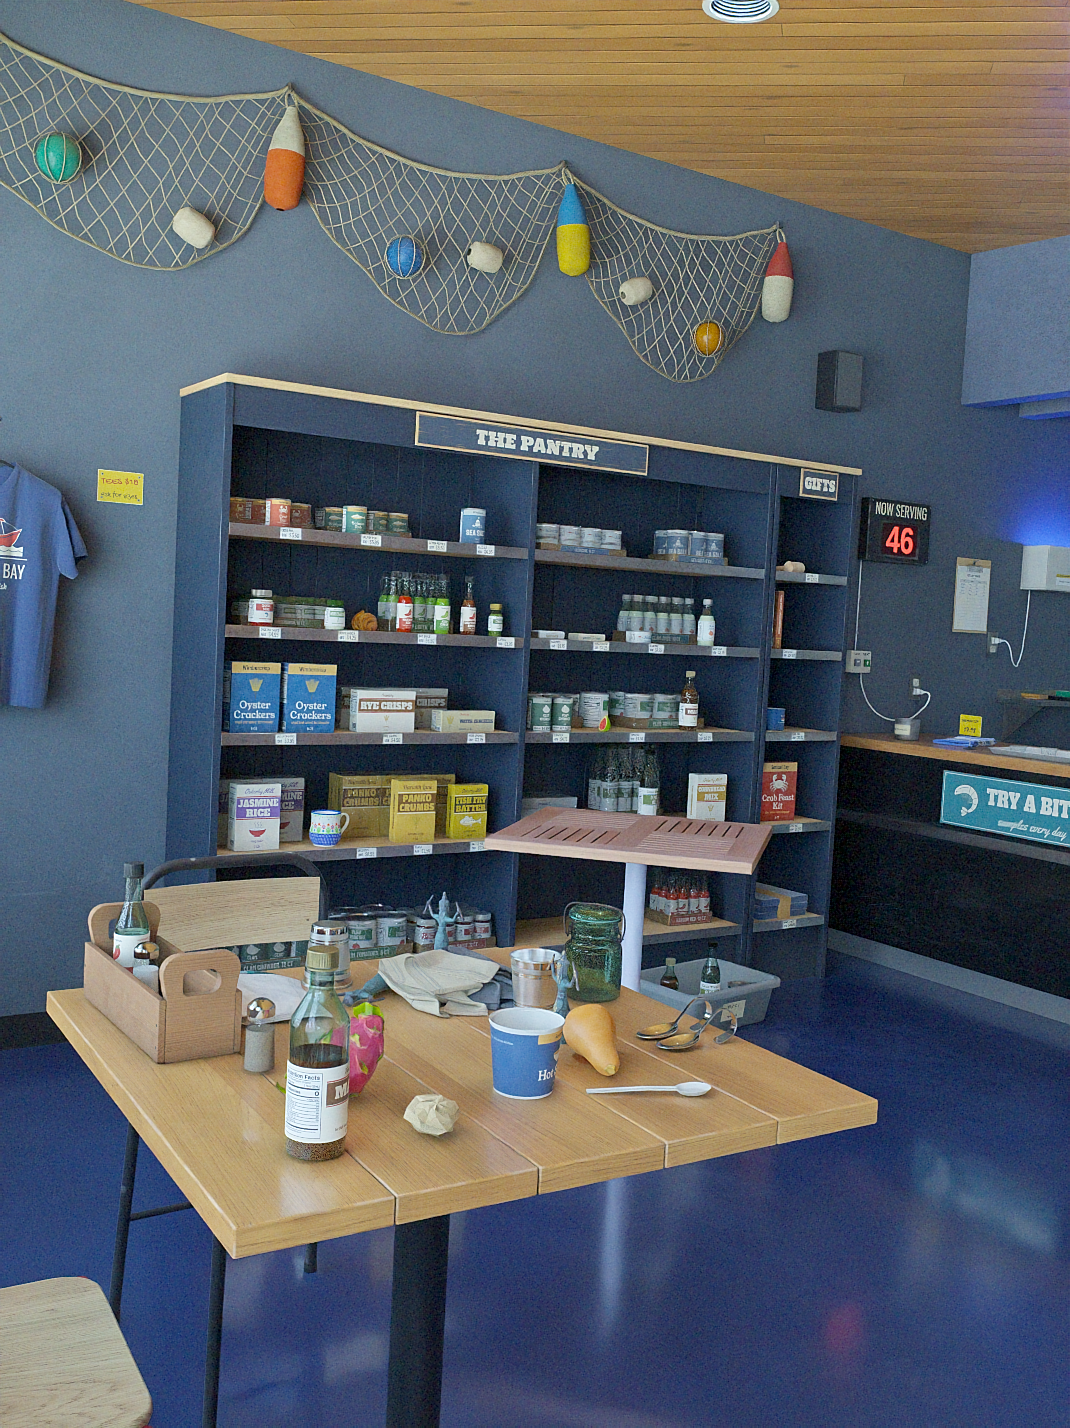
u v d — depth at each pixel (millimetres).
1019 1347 2462
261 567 4075
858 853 5355
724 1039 1783
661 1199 3025
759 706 4764
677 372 4910
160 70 3797
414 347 4312
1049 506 6170
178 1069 1575
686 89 4087
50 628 3657
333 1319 2438
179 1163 1320
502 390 4506
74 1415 1368
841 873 5431
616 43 3777
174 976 1588
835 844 5460
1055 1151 3435
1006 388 5579
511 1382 2265
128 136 3764
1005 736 6100
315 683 3848
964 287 5728
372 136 4171
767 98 4111
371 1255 2689
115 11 3716
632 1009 1920
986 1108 3728
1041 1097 3843
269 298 4031
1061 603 6280
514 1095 1534
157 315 3851
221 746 4052
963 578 5855
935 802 5035
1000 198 4931
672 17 3576
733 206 4991
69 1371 1446
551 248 4566
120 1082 1523
